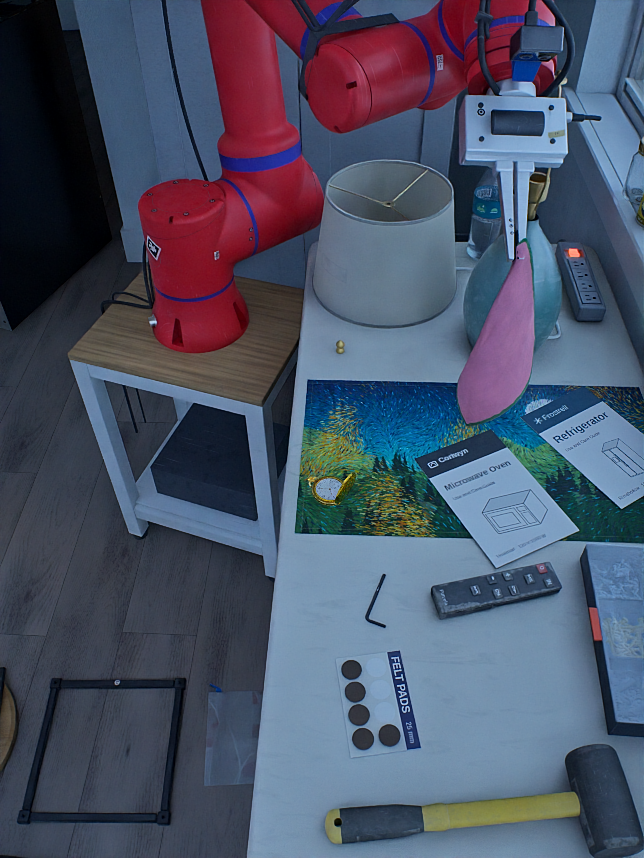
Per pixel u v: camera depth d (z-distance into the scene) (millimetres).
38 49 2244
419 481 1079
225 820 1438
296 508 1049
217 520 1767
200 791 1477
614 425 1148
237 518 1770
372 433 1147
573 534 1009
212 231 1304
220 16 1192
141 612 1764
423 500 1054
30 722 1578
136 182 2570
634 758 800
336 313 1351
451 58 858
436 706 846
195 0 1595
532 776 790
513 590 925
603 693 845
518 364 856
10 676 1652
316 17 845
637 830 702
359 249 1247
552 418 1160
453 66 868
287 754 811
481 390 877
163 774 1501
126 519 1854
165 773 1488
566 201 1814
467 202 2567
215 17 1197
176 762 1518
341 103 823
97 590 1807
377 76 810
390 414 1175
